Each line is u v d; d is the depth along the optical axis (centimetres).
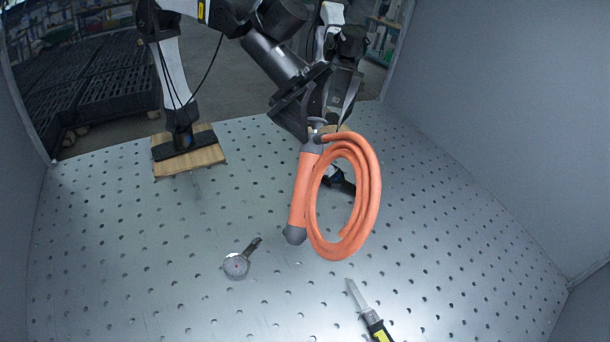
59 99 184.8
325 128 87.2
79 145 187.5
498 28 57.9
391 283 51.3
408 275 53.1
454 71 77.9
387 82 105.9
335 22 60.1
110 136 201.6
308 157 45.1
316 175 42.2
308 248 55.0
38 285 35.1
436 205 70.1
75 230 46.8
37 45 349.2
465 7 64.3
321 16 67.9
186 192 60.6
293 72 38.1
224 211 58.5
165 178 62.7
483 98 71.6
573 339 30.9
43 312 31.9
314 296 47.4
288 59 37.6
